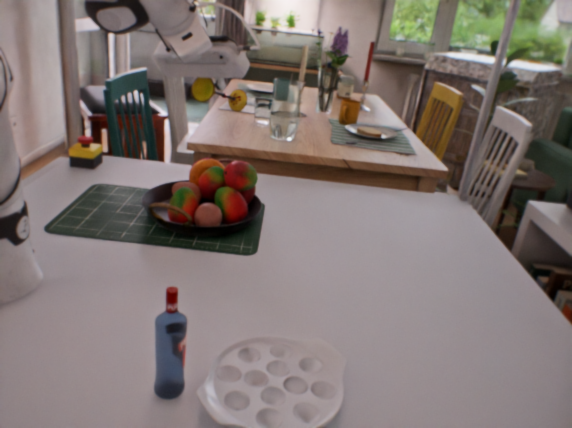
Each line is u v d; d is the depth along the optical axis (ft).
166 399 2.074
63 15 10.684
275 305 2.803
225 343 2.449
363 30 13.464
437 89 8.660
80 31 11.545
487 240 3.984
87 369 2.184
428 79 11.433
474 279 3.349
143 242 3.303
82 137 4.489
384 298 2.999
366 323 2.738
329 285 3.069
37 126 11.201
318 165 5.318
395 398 2.227
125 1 2.706
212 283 2.944
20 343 2.291
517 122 6.204
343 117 6.489
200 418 2.001
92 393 2.061
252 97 7.753
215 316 2.645
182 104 8.877
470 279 3.343
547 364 2.578
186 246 3.317
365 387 2.270
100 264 3.004
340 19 13.362
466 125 11.073
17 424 1.881
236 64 3.089
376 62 13.794
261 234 3.631
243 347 2.361
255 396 2.079
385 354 2.506
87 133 12.596
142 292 2.778
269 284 3.003
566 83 13.940
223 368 2.228
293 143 5.500
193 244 3.354
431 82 11.400
